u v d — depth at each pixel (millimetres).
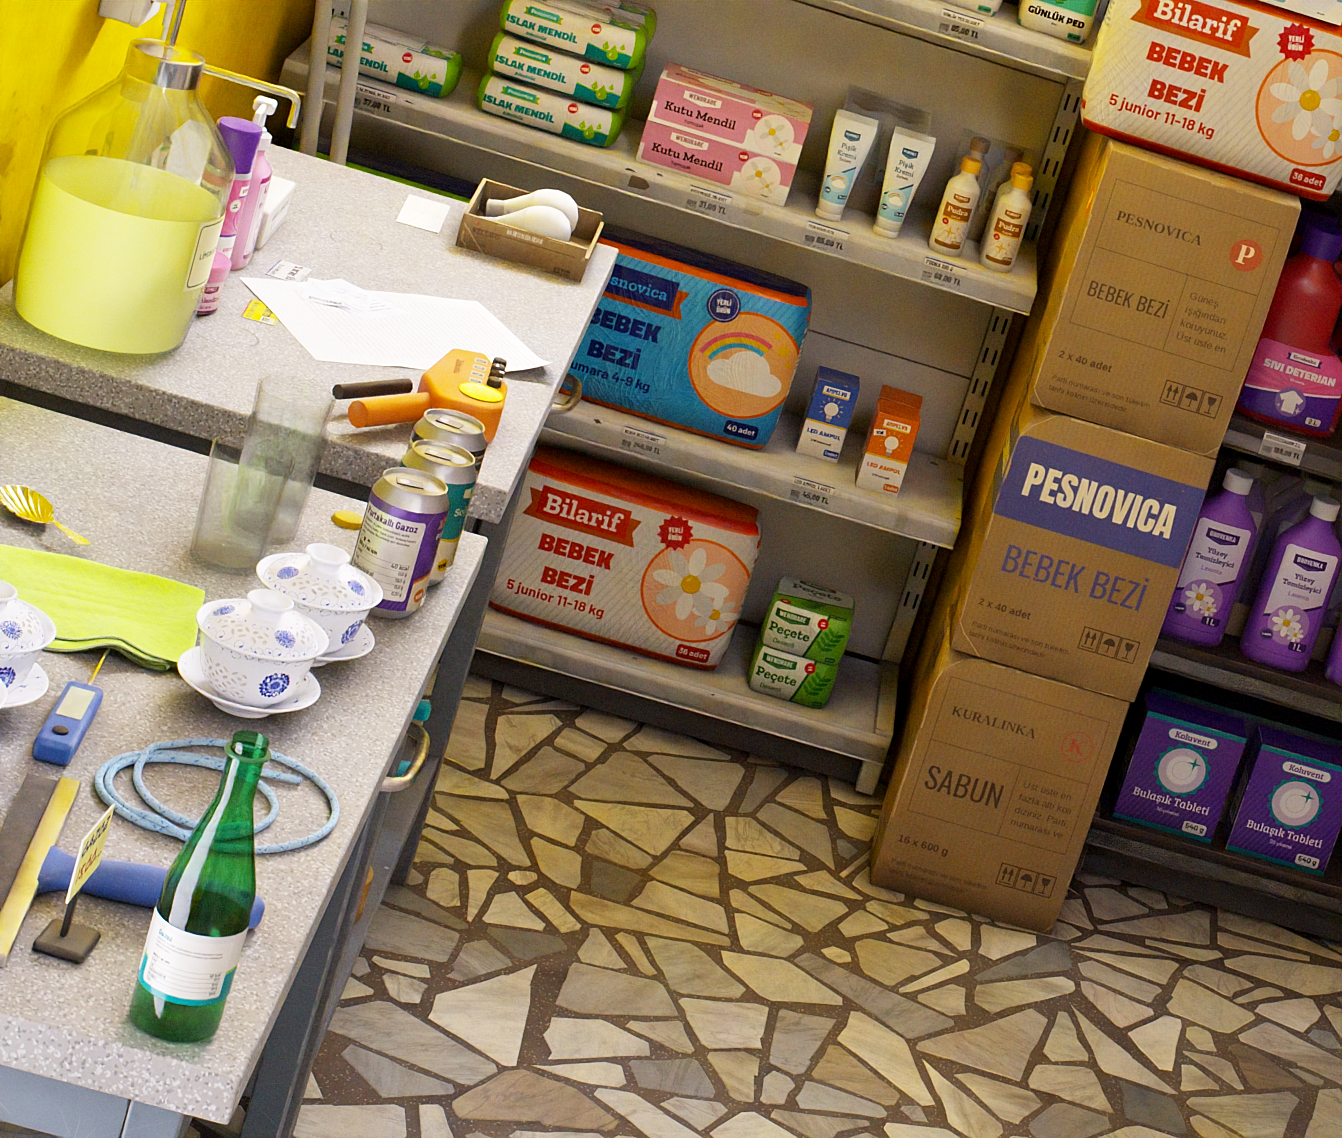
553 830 4428
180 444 3146
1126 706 4524
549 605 4775
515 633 4749
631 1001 4064
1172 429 4427
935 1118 4032
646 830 4516
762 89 4858
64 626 2593
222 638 2524
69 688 2469
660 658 4810
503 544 4049
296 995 3099
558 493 4737
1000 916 4591
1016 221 4663
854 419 4986
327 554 2685
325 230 3723
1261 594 4756
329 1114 3623
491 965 4039
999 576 4468
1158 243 4362
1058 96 4876
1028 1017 4355
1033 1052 4270
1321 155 4391
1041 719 4521
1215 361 4404
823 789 4823
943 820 4551
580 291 3809
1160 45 4343
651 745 4777
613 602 4775
